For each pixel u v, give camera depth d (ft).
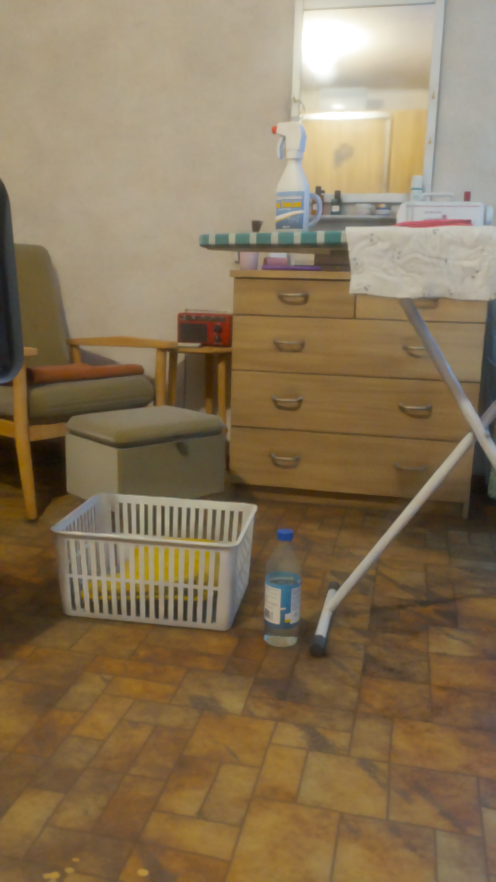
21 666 4.968
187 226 10.043
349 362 8.405
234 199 9.829
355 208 9.501
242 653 5.229
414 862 3.350
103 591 5.618
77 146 10.175
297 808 3.678
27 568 6.679
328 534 7.841
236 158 9.719
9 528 7.753
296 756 4.089
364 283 4.605
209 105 9.667
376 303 8.211
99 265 10.436
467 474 8.348
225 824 3.555
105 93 9.946
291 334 8.494
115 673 4.912
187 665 5.042
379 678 4.940
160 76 9.737
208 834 3.487
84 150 10.164
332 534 7.845
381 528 8.090
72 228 10.421
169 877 3.226
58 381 8.209
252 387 8.722
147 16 9.627
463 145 9.069
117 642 5.340
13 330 4.794
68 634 5.441
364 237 4.562
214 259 10.046
